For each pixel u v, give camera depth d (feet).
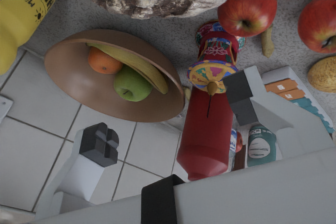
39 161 1.619
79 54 1.485
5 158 1.507
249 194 0.208
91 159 0.396
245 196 0.208
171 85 1.537
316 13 0.897
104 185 1.851
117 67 1.428
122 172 1.969
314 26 0.902
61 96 1.817
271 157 1.845
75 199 0.356
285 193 0.196
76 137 0.406
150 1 0.746
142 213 0.235
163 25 1.289
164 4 0.780
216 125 1.215
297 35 1.166
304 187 0.193
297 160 0.210
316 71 1.248
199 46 1.309
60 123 1.764
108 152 0.403
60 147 1.729
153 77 1.383
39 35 1.587
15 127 1.582
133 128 2.138
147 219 0.228
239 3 0.891
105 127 0.416
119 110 1.779
